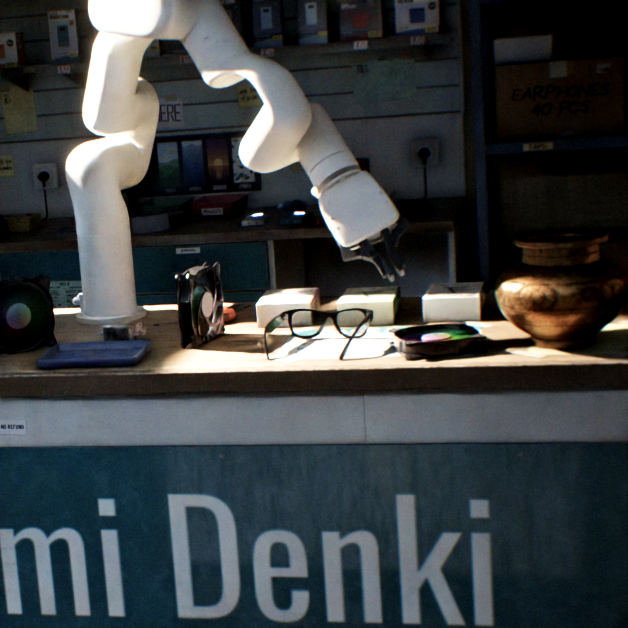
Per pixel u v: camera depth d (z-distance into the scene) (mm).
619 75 4492
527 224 5004
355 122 5066
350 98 5047
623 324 2382
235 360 2382
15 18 5309
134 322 2593
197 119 5203
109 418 2413
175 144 5247
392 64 4985
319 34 4820
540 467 2238
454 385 2231
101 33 2662
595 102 4528
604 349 2236
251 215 4910
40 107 5346
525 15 4858
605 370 2167
